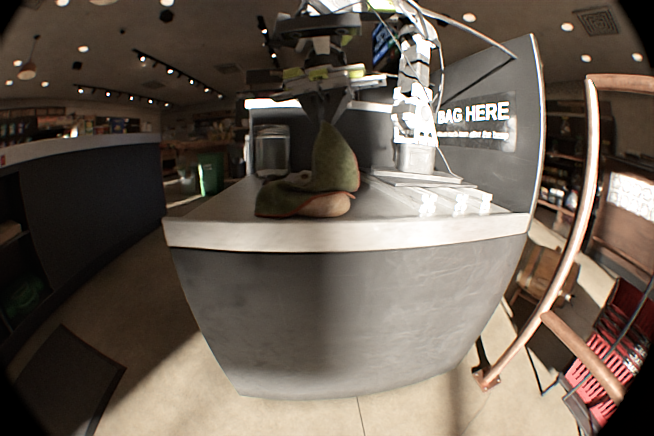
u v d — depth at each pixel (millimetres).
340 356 312
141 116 5820
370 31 2578
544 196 2455
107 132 1052
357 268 253
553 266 500
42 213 350
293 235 234
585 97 137
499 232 263
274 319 271
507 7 936
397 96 424
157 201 1486
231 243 232
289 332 282
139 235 1275
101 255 793
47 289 327
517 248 282
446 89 505
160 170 1514
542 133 218
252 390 350
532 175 255
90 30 836
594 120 130
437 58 3080
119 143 955
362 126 661
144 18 1319
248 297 257
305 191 290
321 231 235
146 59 2482
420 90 368
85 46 1050
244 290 253
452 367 401
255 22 2284
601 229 646
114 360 345
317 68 279
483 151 396
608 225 553
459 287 286
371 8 280
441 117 557
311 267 248
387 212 301
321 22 215
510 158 312
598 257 642
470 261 272
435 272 269
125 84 3199
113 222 939
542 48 1212
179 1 1309
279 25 223
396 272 261
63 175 498
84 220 672
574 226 217
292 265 245
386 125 664
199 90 5531
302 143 664
